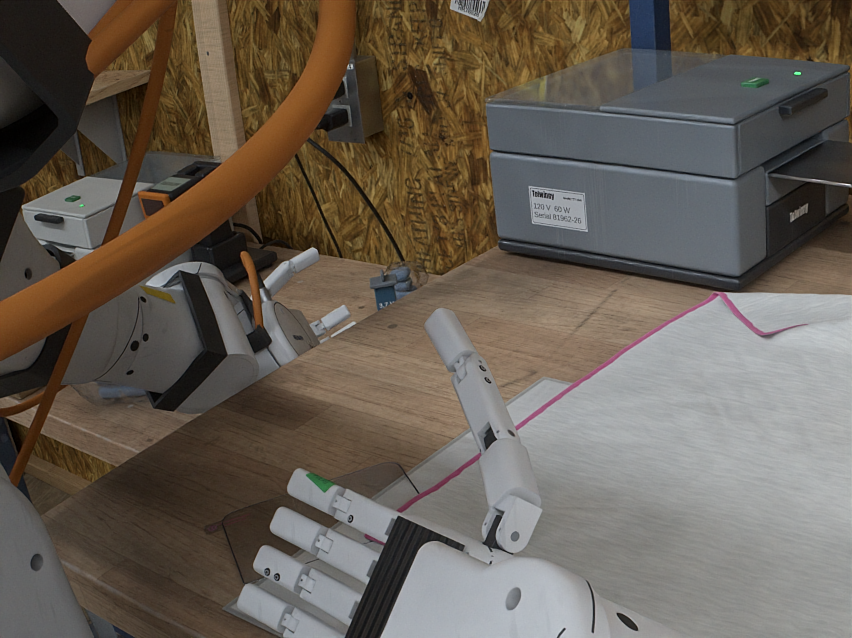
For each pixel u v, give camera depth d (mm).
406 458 776
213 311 857
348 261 1591
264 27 1527
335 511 542
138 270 142
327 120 1444
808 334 904
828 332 901
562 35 1320
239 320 889
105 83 1627
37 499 2426
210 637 615
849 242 1093
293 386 871
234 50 1575
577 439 789
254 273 905
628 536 693
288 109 171
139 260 141
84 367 733
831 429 797
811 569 664
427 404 840
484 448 492
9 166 213
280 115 169
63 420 1220
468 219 1519
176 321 814
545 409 825
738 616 629
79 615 456
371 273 1548
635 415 815
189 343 824
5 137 218
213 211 152
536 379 869
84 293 135
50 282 132
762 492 731
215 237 1519
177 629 625
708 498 726
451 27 1384
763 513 712
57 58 193
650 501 724
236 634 618
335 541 528
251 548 688
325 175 1604
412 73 1446
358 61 1435
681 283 1016
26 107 207
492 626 349
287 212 1678
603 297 994
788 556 675
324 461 775
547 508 719
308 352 921
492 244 1520
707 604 638
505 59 1372
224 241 1526
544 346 916
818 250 1077
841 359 885
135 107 1743
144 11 212
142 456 785
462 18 1370
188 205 149
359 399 849
